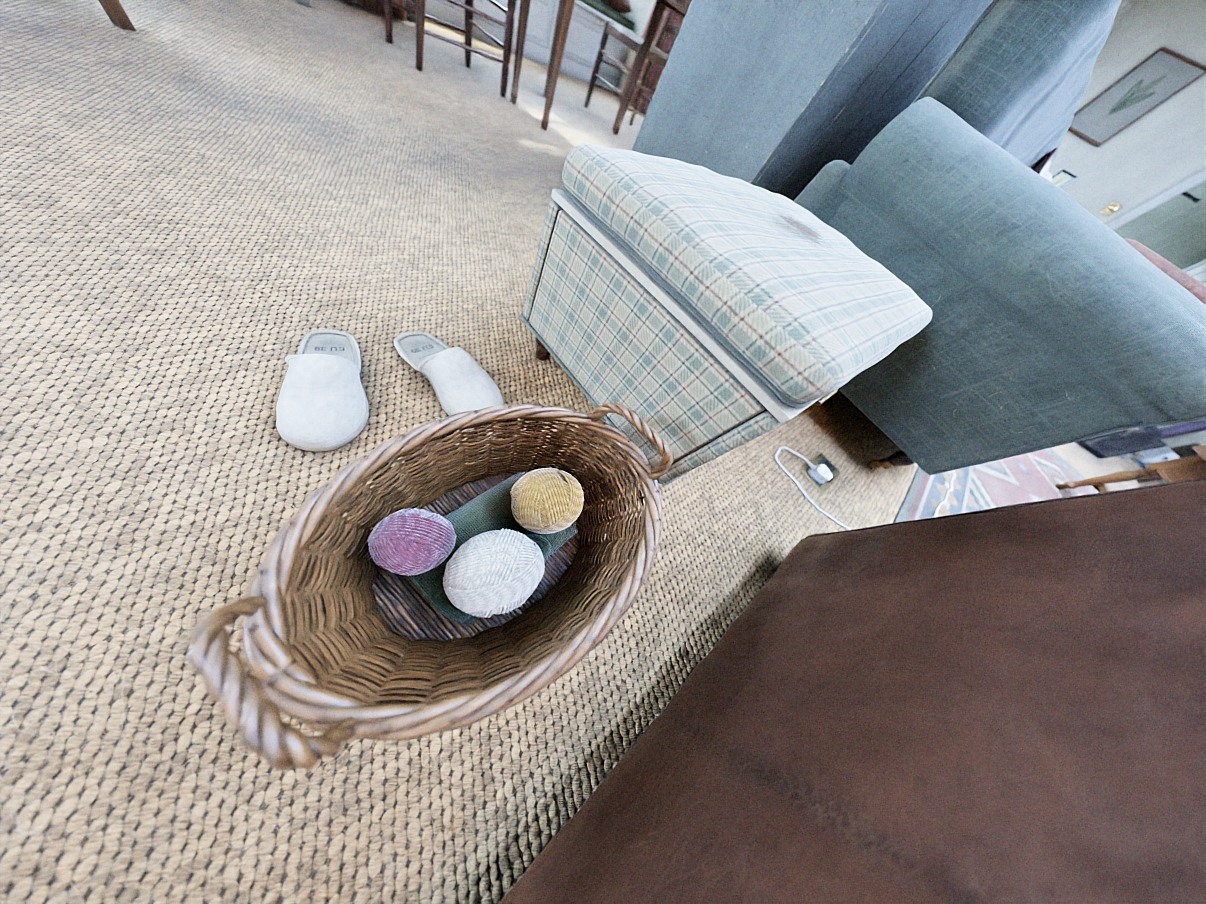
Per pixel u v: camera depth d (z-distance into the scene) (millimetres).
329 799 276
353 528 293
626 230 333
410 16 1746
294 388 399
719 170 754
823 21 528
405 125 1027
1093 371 518
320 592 257
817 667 292
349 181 758
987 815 150
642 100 2745
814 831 181
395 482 318
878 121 747
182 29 860
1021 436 628
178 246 504
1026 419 612
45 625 267
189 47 824
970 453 699
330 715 178
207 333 450
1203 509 228
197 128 666
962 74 513
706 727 300
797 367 270
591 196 344
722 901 173
